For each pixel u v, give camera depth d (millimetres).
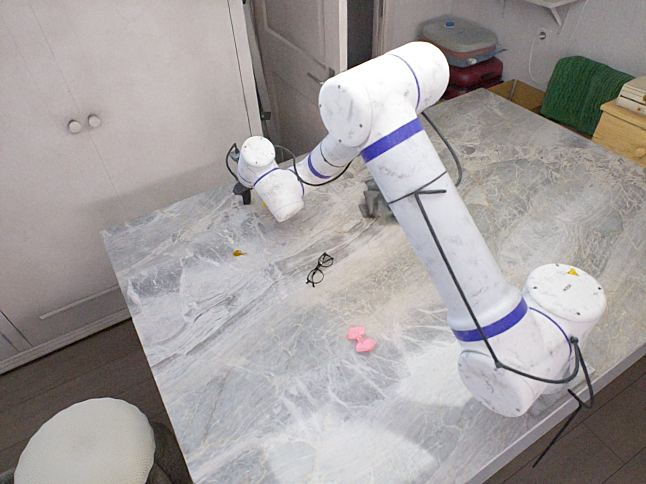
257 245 1528
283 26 2124
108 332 2300
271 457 1029
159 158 1907
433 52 889
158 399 2024
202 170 2049
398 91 834
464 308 880
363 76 812
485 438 1037
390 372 1167
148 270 1469
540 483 1706
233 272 1444
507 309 855
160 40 1635
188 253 1516
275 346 1240
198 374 1189
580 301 934
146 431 1259
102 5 1483
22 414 2004
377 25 2828
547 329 905
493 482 1716
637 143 1837
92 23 1498
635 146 1848
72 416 1259
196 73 1773
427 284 1371
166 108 1795
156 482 1372
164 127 1837
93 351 2223
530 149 1856
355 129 831
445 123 2034
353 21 4040
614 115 1863
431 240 859
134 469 1174
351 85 794
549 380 816
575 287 961
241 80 1893
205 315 1327
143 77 1681
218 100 1887
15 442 1915
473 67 2676
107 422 1249
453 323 911
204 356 1228
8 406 2035
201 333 1282
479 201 1636
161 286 1416
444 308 1304
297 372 1180
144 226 1626
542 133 1937
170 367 1208
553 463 1754
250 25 1908
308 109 2237
